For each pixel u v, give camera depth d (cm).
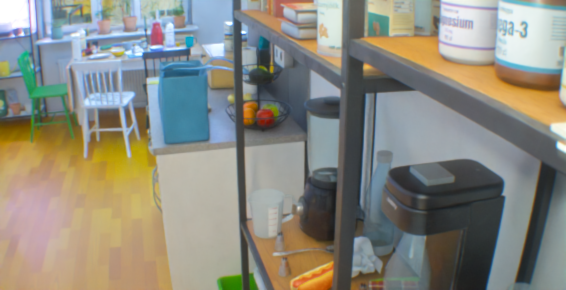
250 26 116.1
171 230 215.1
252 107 225.3
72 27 527.0
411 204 78.8
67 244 301.5
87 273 274.0
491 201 81.8
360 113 65.2
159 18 533.4
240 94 143.0
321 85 195.8
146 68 439.5
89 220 330.6
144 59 434.5
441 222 79.7
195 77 199.1
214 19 557.3
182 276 224.0
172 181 208.0
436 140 119.2
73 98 455.8
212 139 210.2
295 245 143.7
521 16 39.0
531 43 39.1
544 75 39.6
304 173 229.0
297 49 82.6
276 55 236.4
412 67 47.5
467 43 47.8
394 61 50.8
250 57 264.6
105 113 550.1
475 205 81.2
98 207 348.2
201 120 205.4
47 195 363.5
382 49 55.5
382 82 64.8
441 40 50.2
